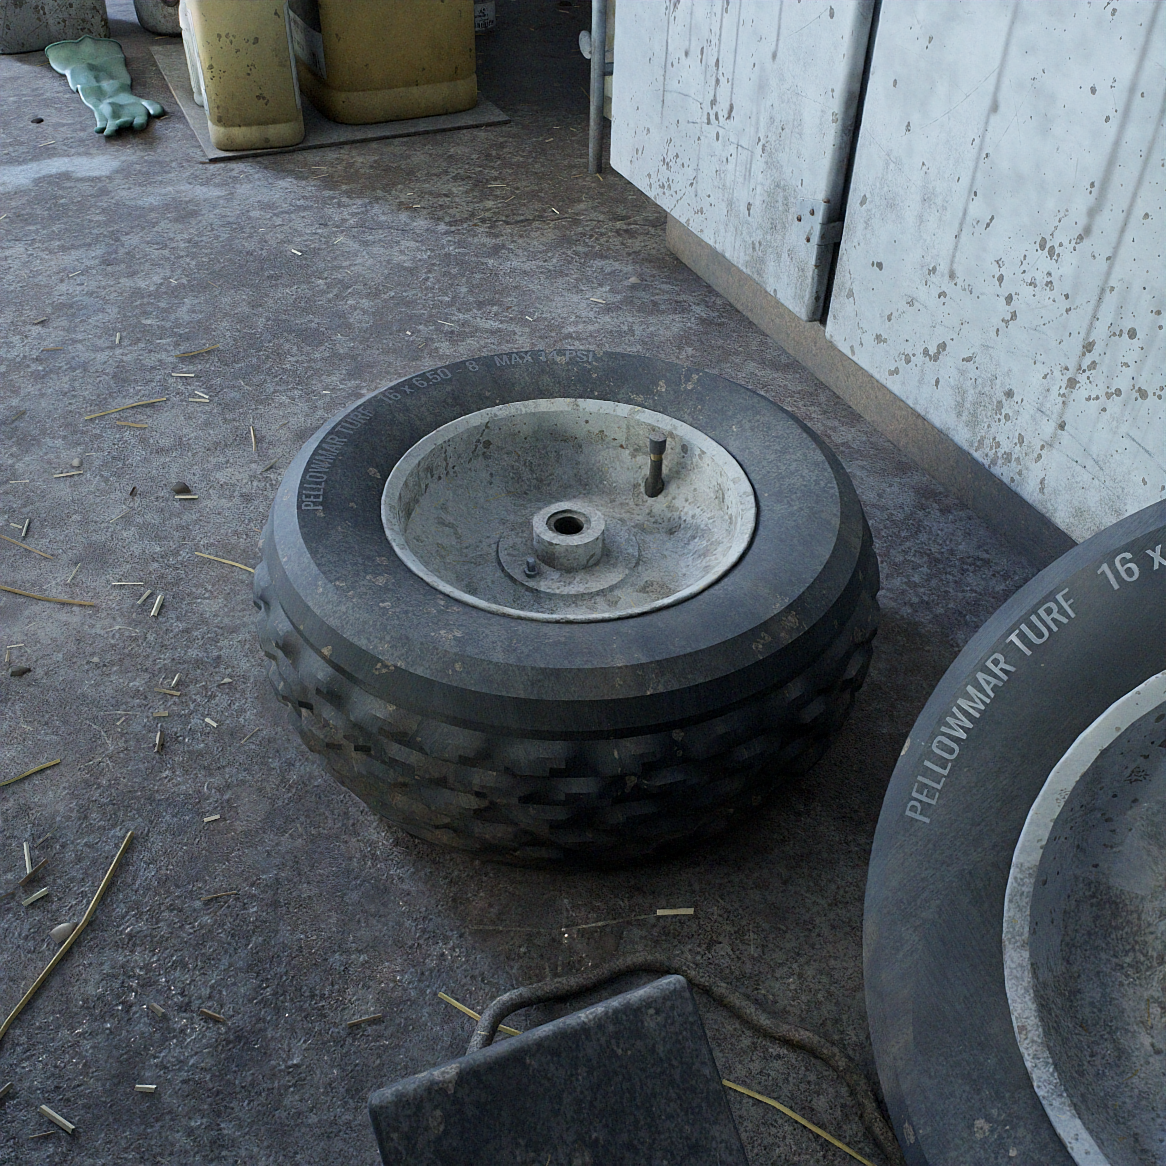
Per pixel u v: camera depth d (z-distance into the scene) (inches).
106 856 24.88
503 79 70.71
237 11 54.79
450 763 21.82
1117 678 16.60
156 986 22.48
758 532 25.33
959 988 16.97
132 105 64.26
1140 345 24.06
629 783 21.76
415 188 56.04
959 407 30.09
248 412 39.40
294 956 23.07
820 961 23.20
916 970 17.38
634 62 42.48
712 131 38.44
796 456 27.03
